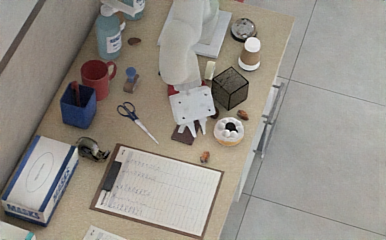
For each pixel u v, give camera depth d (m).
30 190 2.224
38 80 2.359
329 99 3.499
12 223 2.254
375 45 3.690
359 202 3.209
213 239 2.251
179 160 2.393
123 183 2.338
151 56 2.622
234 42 2.672
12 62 2.141
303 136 3.381
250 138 2.453
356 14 3.796
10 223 2.254
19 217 2.254
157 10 2.740
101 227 2.258
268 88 2.567
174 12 2.233
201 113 2.339
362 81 3.565
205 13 2.595
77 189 2.325
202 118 2.356
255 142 2.827
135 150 2.405
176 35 2.198
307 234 3.117
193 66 2.291
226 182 2.360
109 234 2.245
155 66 2.599
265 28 2.713
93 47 2.634
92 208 2.288
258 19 2.735
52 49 2.399
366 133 3.404
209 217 2.287
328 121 3.431
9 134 2.259
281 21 2.734
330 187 3.243
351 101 3.498
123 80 2.561
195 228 2.263
